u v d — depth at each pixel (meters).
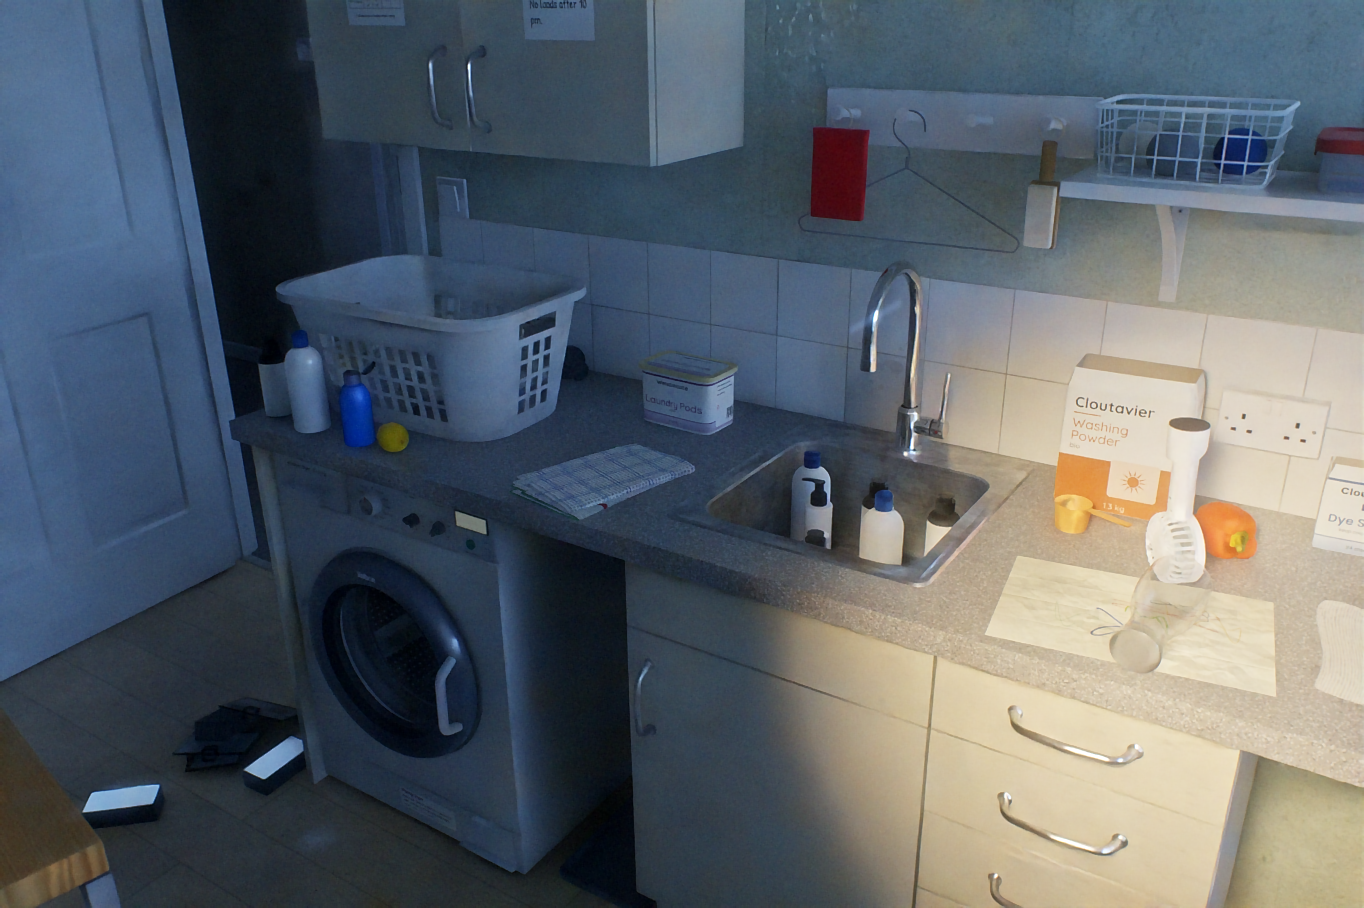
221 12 4.836
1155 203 1.509
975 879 1.622
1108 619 1.487
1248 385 1.741
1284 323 1.685
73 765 2.664
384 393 2.138
